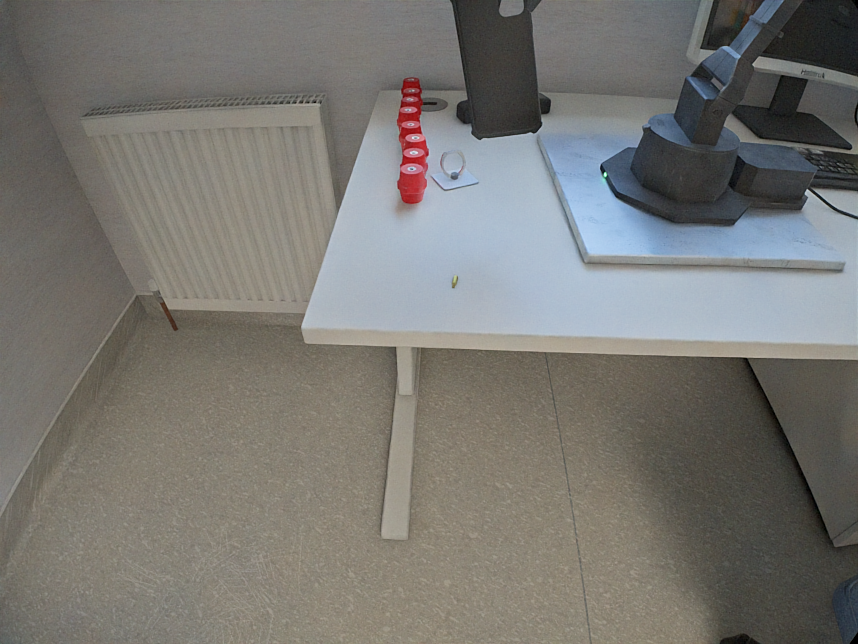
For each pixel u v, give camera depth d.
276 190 1.087
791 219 0.584
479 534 1.028
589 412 1.251
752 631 0.841
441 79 0.978
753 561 0.945
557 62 0.934
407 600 0.933
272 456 1.179
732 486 1.077
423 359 1.399
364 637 0.884
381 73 0.977
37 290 1.080
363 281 0.528
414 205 0.643
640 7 0.842
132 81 1.007
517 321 0.477
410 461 1.118
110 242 1.349
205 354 1.434
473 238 0.583
